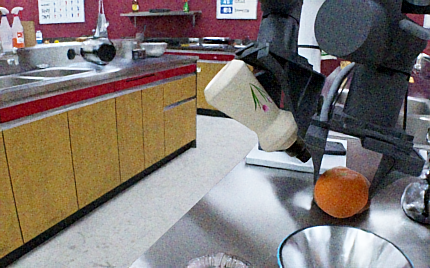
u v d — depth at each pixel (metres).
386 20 0.277
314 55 0.732
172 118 3.075
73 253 1.888
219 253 0.446
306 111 0.474
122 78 2.368
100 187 2.314
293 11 0.489
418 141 1.239
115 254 1.903
